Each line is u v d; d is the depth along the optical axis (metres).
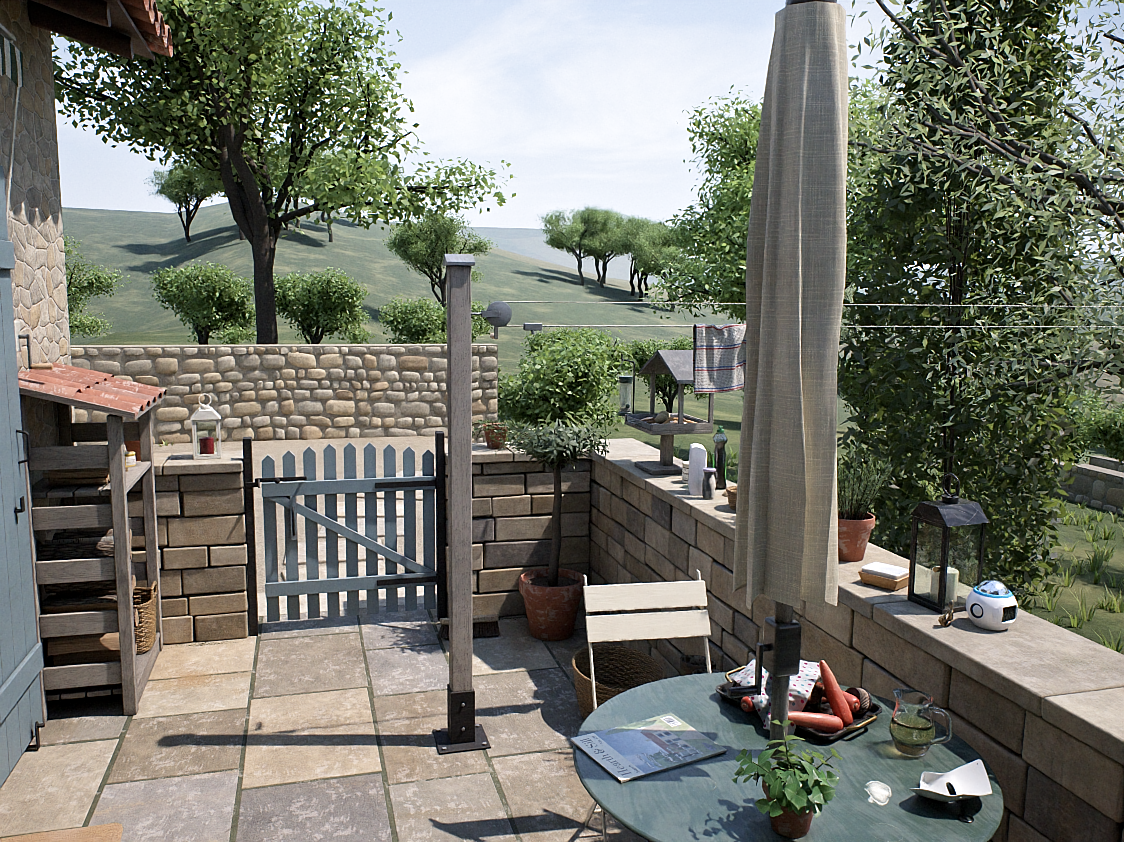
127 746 3.558
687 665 3.412
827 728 2.134
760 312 1.938
